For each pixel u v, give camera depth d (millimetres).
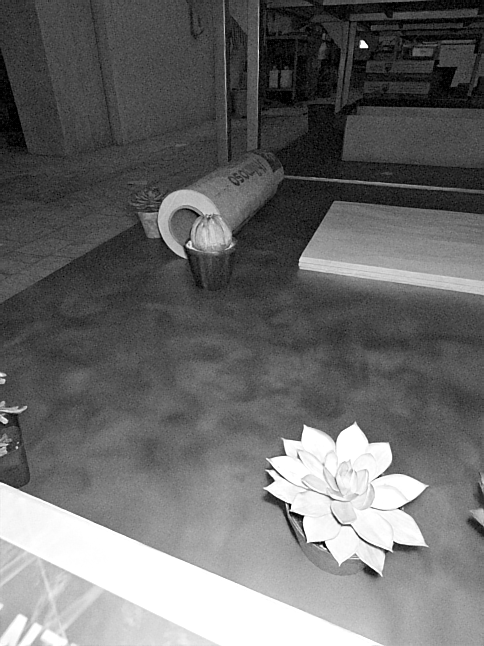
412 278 725
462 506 368
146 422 456
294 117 4809
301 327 616
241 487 385
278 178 1077
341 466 298
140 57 3267
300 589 311
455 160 1518
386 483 318
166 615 165
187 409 472
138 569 180
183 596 171
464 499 374
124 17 3010
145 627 161
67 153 2859
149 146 3210
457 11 2551
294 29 7090
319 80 7777
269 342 584
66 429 448
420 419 457
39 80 2652
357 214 986
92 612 166
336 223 932
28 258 1386
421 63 3790
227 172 880
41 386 507
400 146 1552
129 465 407
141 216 899
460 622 292
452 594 307
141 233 958
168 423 454
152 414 466
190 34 3914
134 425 452
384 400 483
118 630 160
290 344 580
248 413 466
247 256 842
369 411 468
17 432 394
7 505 206
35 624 162
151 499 375
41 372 530
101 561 183
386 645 281
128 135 3298
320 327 616
